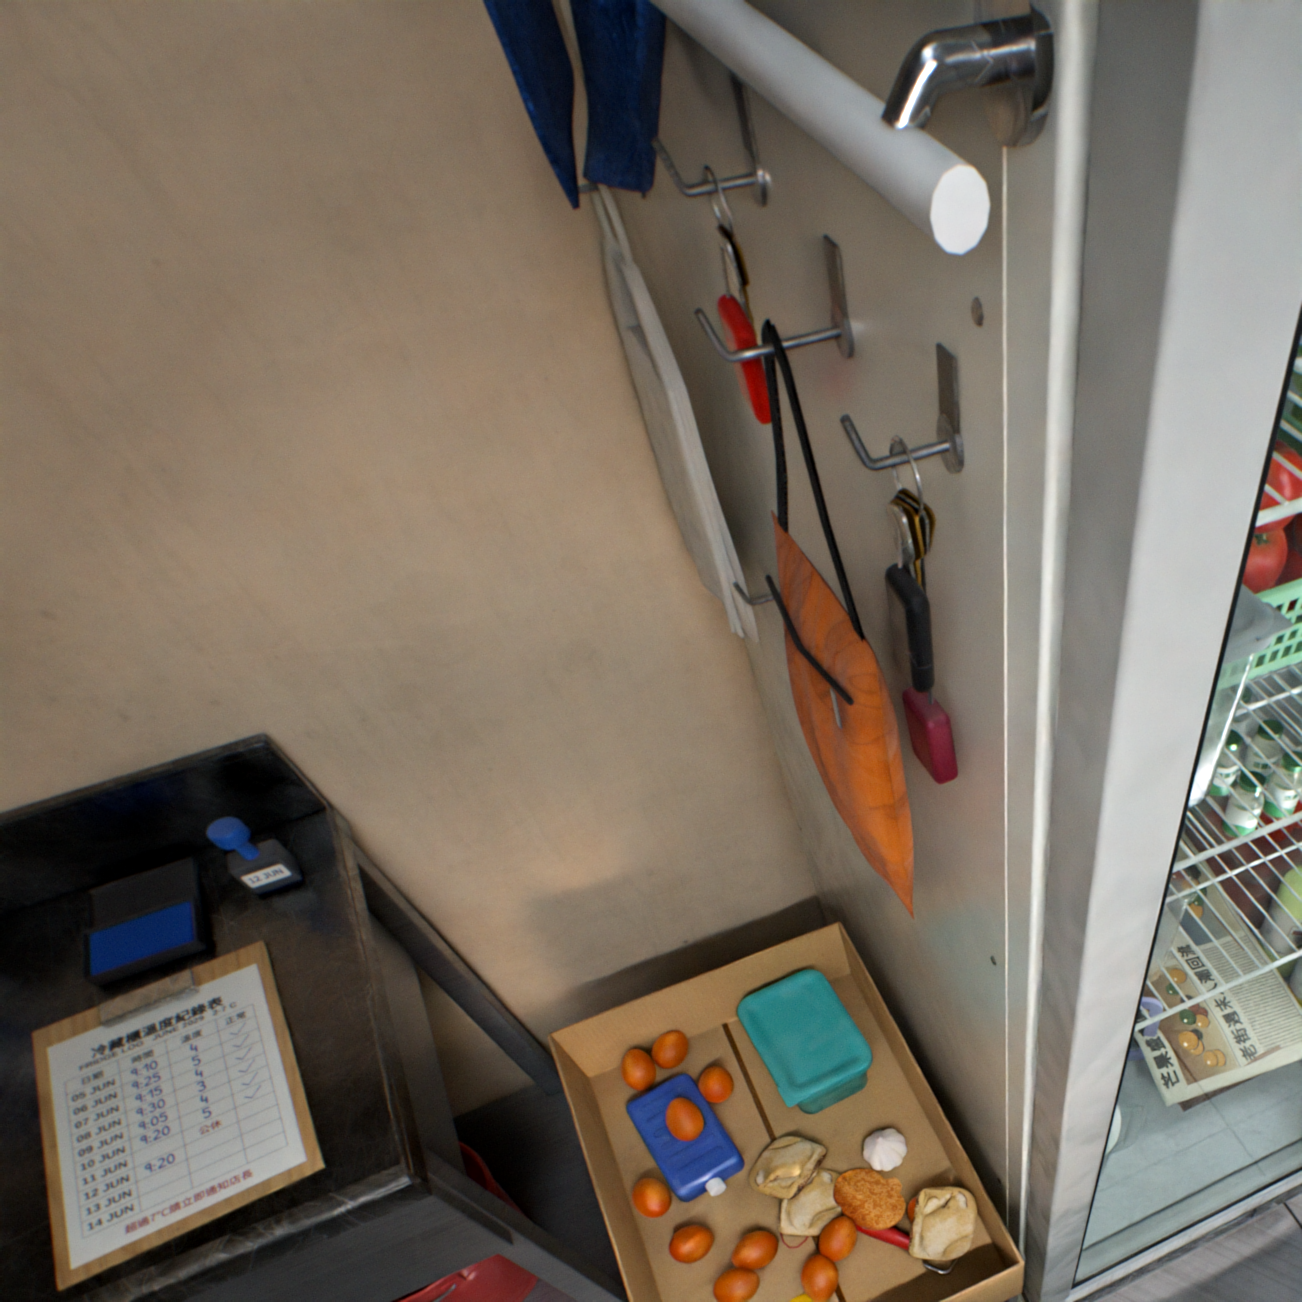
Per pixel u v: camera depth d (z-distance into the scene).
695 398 0.784
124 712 0.899
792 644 0.584
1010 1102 0.839
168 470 0.775
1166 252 0.237
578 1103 1.076
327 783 1.046
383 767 1.061
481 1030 1.470
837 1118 1.158
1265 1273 1.576
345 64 0.649
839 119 0.261
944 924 0.773
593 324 0.828
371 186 0.700
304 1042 0.886
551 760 1.151
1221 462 0.292
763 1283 1.054
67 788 0.929
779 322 0.514
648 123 0.475
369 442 0.822
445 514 0.892
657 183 0.615
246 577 0.859
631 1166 1.129
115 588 0.821
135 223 0.662
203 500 0.801
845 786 0.612
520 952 1.378
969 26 0.239
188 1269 0.777
